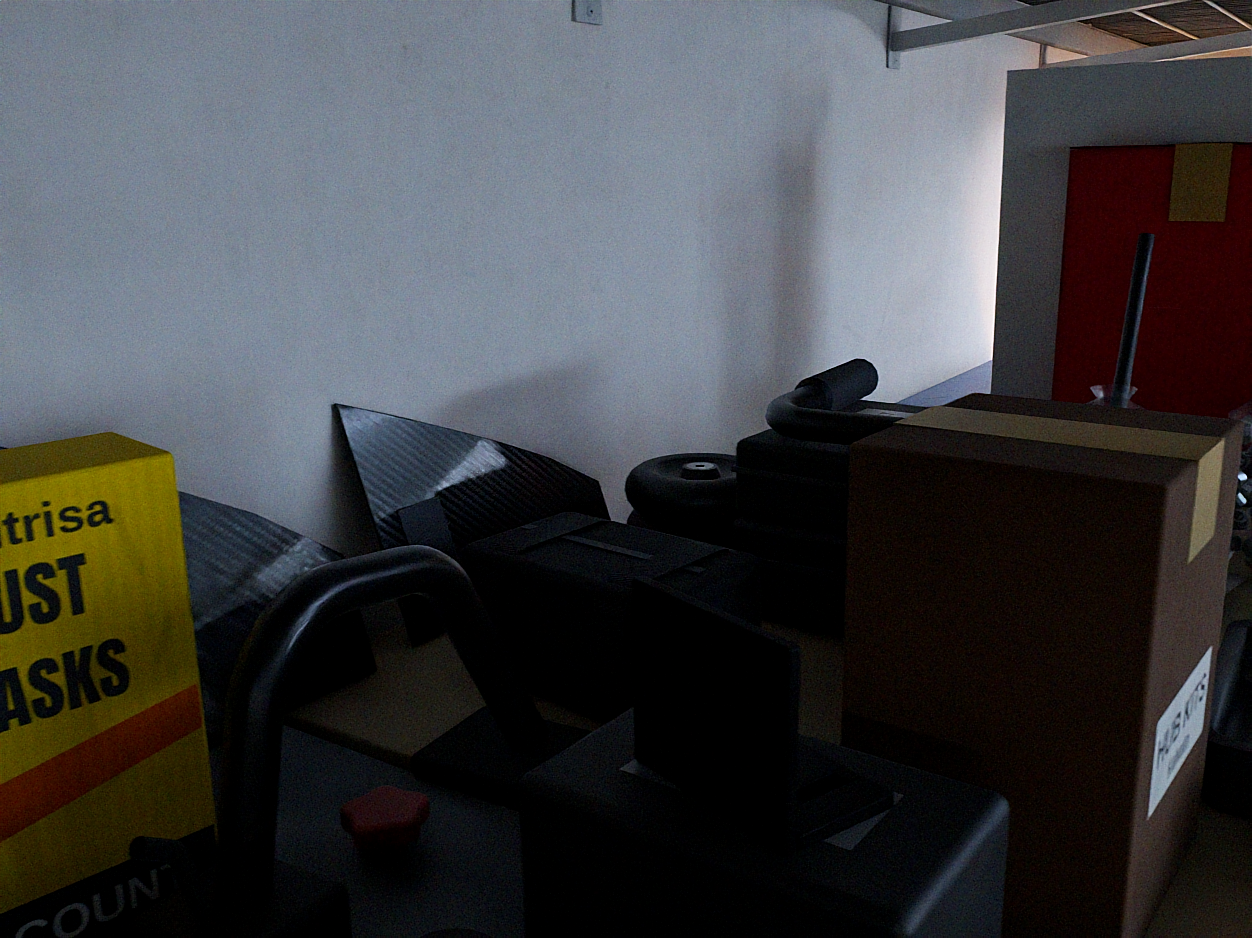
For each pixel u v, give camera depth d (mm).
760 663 356
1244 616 811
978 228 1803
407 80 793
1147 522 404
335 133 748
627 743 437
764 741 361
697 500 896
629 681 645
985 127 1771
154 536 472
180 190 662
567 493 934
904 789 402
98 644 463
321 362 763
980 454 446
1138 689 418
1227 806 562
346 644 729
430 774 608
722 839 374
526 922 429
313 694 704
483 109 858
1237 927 484
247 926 431
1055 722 440
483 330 889
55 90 596
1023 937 467
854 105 1380
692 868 374
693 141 1100
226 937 425
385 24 771
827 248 1369
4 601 435
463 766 601
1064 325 1183
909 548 462
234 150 688
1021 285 1282
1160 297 1127
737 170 1174
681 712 395
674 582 649
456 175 844
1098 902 445
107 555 460
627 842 388
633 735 443
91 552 455
